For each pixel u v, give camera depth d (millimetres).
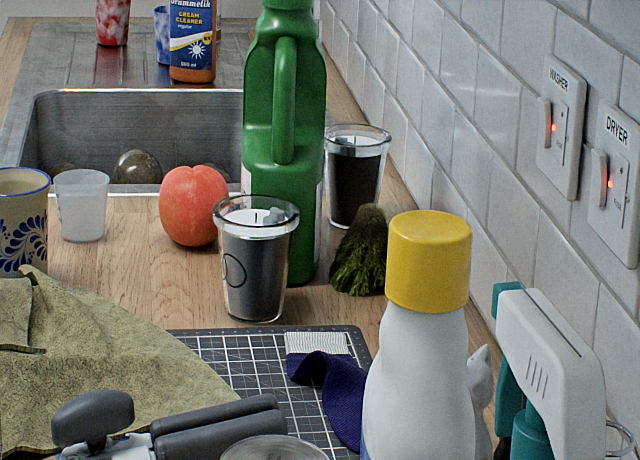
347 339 1214
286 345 1188
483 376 928
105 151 1997
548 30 1061
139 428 1037
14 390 1023
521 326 586
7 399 1014
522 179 1136
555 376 553
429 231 687
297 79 1317
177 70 2049
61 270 1337
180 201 1376
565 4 1016
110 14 2227
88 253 1382
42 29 2325
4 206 1225
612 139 890
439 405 681
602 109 909
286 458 810
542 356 565
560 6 1034
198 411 997
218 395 1092
